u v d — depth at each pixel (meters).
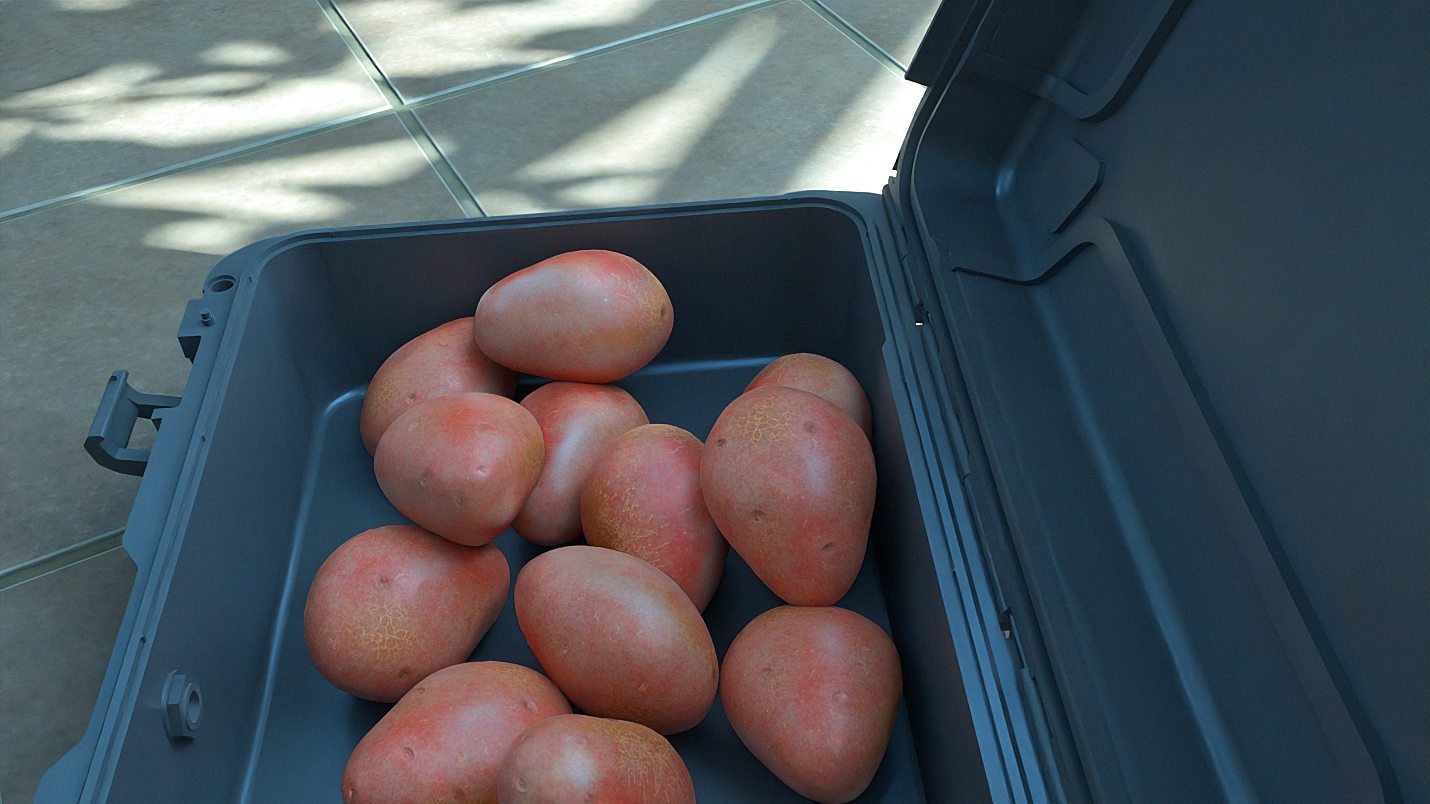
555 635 0.516
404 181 0.854
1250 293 0.457
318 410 0.690
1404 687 0.364
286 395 0.648
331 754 0.547
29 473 0.678
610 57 0.958
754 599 0.595
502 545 0.624
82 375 0.731
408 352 0.644
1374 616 0.378
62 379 0.729
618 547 0.560
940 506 0.503
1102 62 0.579
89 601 0.616
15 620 0.610
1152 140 0.534
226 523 0.556
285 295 0.652
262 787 0.537
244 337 0.601
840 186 0.831
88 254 0.811
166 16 1.029
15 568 0.633
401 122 0.906
